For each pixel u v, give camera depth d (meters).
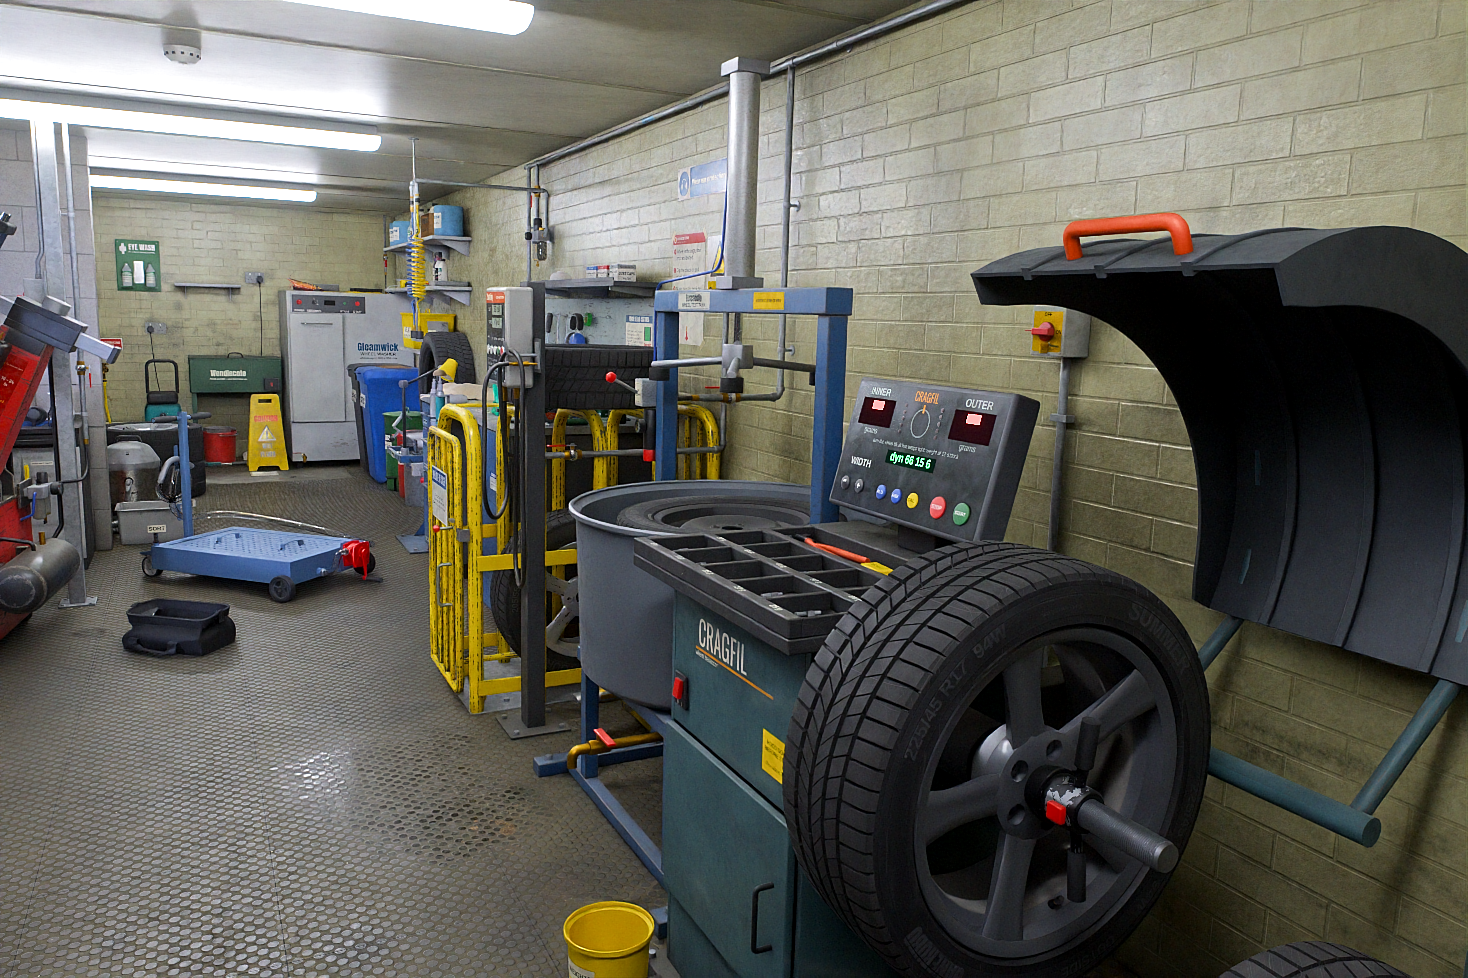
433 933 2.313
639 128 4.443
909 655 1.335
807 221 3.280
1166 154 2.074
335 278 9.525
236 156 6.007
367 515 6.918
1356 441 1.688
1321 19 1.782
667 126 4.188
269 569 4.884
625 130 4.467
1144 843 1.288
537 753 3.271
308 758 3.187
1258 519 1.878
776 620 1.576
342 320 8.801
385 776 3.080
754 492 3.172
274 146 5.584
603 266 4.474
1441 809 1.666
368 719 3.501
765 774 1.763
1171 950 2.152
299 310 8.637
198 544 5.168
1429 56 1.631
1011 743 1.439
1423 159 1.646
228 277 9.134
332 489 7.858
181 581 5.158
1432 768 1.676
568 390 3.543
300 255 9.366
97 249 8.669
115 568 5.371
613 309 4.761
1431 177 1.636
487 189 6.702
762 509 2.951
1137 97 2.131
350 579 5.287
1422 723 1.545
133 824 2.756
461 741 3.345
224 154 5.940
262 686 3.775
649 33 3.125
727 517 2.885
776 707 1.718
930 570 1.463
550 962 2.222
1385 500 1.672
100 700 3.600
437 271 7.440
